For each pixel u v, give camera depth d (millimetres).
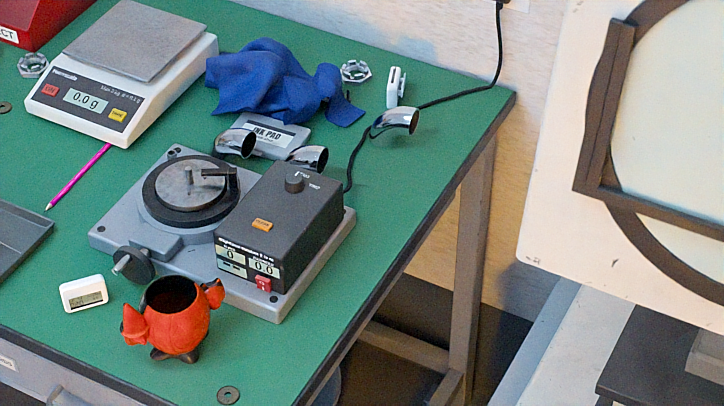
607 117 1082
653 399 1406
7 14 2059
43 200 1741
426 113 1873
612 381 1424
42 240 1678
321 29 2049
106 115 1815
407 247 1675
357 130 1845
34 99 1851
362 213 1718
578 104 1105
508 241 2156
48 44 2005
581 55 1082
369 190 1751
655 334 1475
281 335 1560
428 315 2401
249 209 1583
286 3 2050
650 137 1086
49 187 1760
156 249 1602
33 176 1777
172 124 1858
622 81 1060
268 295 1569
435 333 2427
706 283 1122
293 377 1512
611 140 1105
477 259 2123
